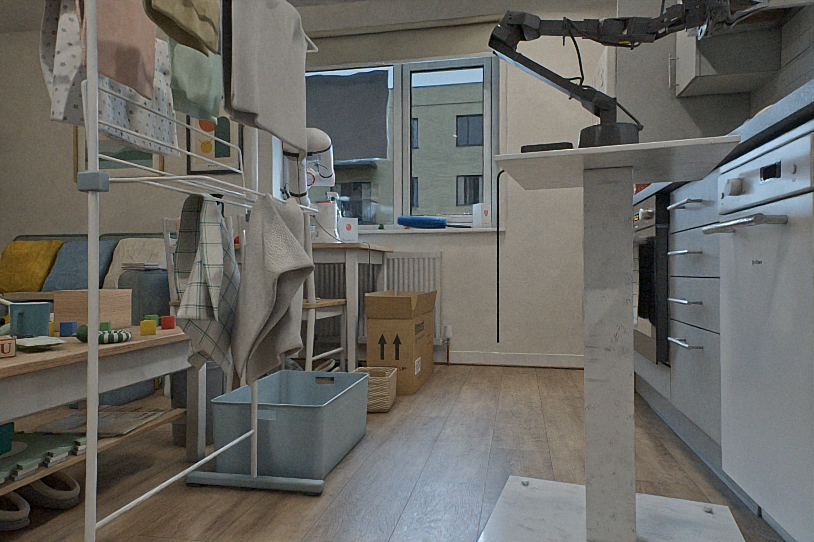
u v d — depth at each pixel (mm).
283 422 1564
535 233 3419
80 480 1598
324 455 1574
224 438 1603
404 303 2623
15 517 1298
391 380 2363
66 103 1139
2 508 1368
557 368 3365
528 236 3428
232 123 3829
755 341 1171
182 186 3919
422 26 3523
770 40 2356
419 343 2807
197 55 1348
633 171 1235
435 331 3444
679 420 2002
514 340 3442
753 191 1169
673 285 1826
